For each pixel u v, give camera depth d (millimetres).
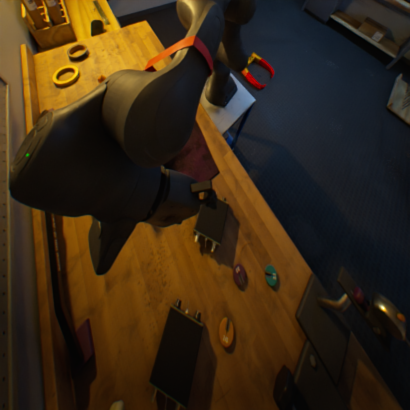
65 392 366
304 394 419
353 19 3469
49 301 414
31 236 470
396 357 1043
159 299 483
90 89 838
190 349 420
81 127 215
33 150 178
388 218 1508
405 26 3001
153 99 192
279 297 524
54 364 366
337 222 1425
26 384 325
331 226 1400
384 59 3102
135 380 405
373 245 1369
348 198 1554
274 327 487
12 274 353
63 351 399
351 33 3499
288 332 486
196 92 246
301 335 486
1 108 517
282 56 2658
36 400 331
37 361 360
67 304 453
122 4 2404
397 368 1019
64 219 549
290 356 462
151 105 189
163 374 394
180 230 579
